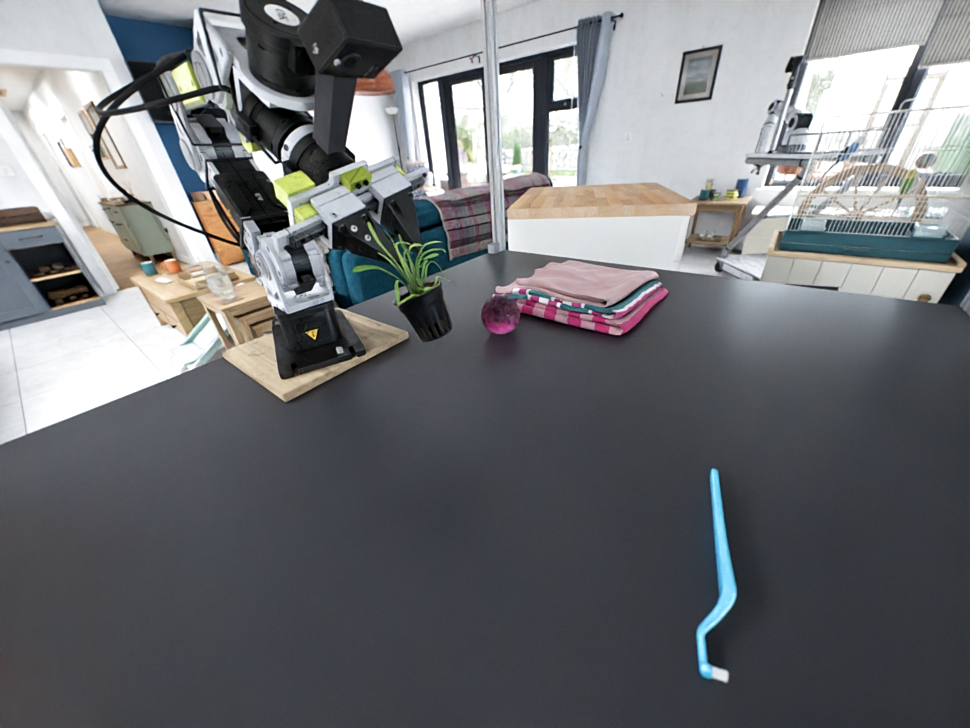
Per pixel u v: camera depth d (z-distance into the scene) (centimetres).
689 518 30.7
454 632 24.5
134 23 378.5
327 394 50.3
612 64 384.9
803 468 34.5
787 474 34.0
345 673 22.9
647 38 358.0
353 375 54.3
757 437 38.3
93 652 24.7
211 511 34.3
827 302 66.5
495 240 113.3
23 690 23.1
